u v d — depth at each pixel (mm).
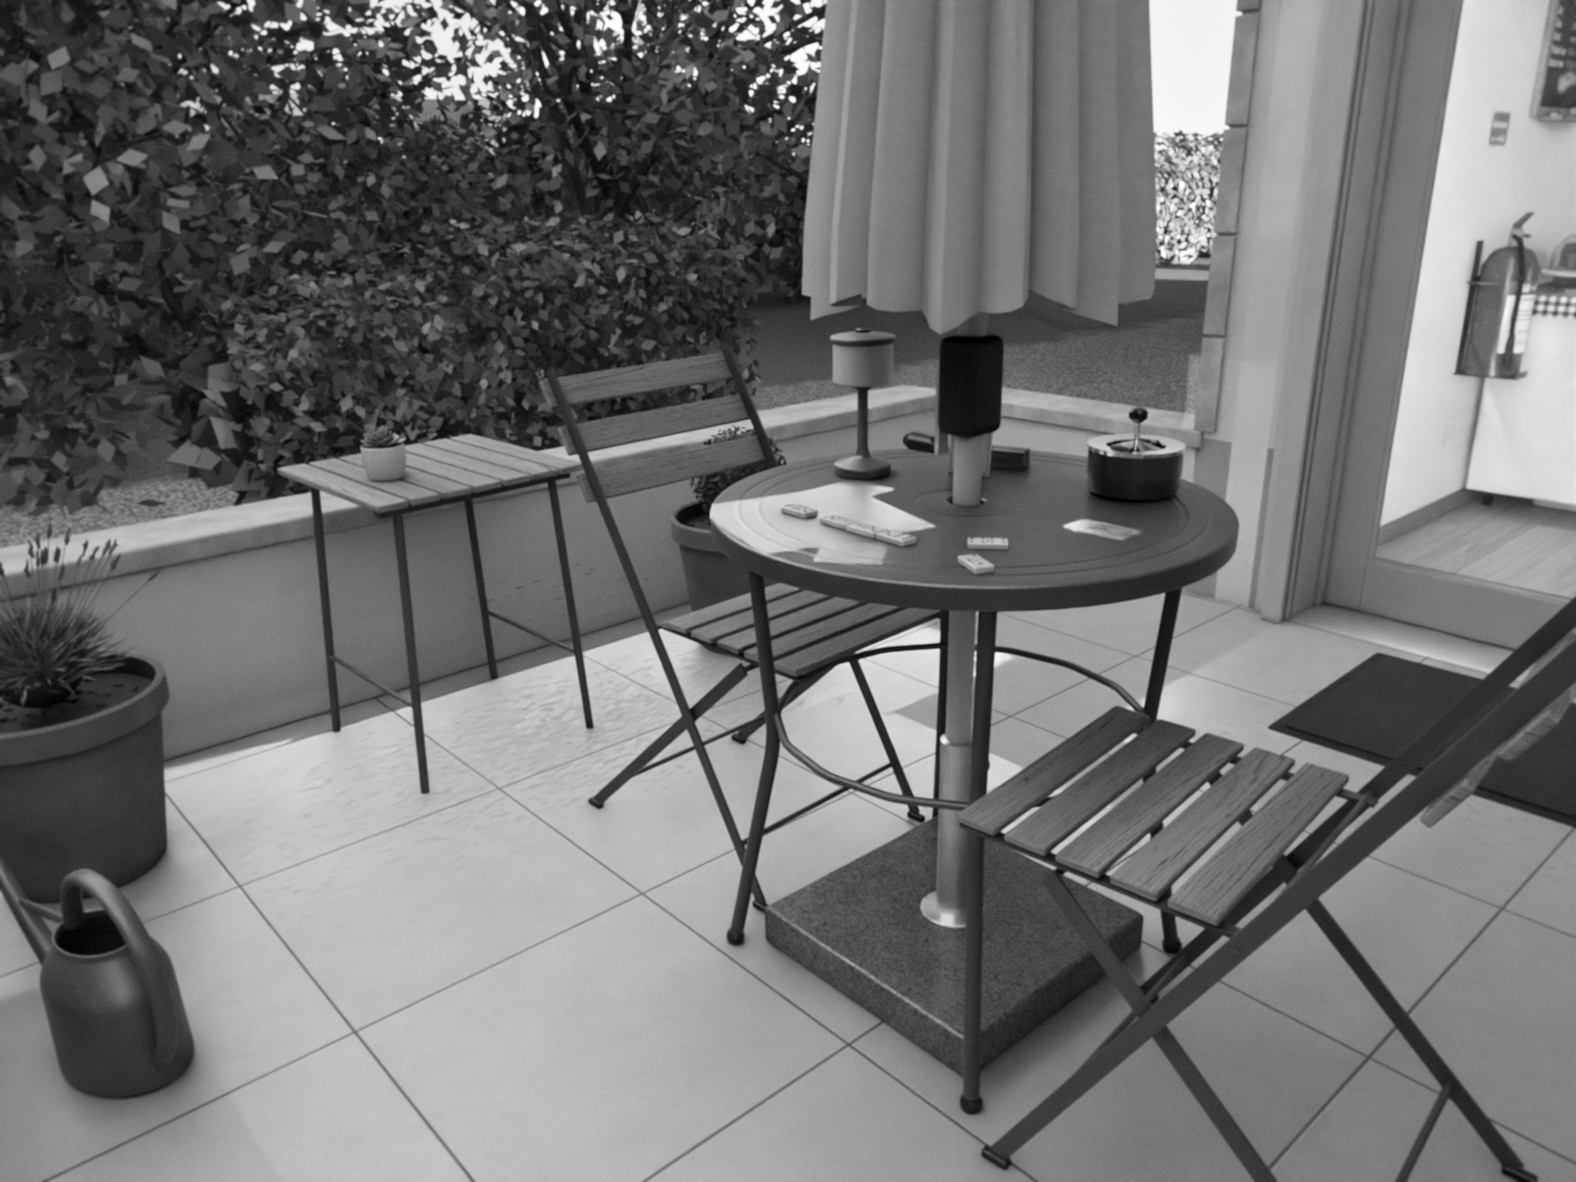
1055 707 2638
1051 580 1274
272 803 2289
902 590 1280
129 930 1479
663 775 2368
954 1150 1442
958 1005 1598
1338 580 3176
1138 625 3108
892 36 1254
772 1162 1429
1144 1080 1547
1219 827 1292
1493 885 1953
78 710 2001
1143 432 3320
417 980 1770
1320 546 3146
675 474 2092
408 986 1757
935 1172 1411
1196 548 1373
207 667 2478
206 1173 1429
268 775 2398
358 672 2432
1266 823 1299
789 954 1799
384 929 1893
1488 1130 1393
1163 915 1780
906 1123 1484
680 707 1945
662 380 2138
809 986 1740
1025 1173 1407
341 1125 1498
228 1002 1729
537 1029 1662
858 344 1644
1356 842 1009
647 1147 1455
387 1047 1633
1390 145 2824
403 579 2190
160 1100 1545
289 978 1780
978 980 1471
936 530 1462
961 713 1673
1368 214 2861
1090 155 1303
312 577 2583
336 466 2394
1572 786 2242
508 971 1786
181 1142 1476
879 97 1276
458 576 2822
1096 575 1287
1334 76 2672
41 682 1909
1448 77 2710
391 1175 1421
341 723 2626
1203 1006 1683
